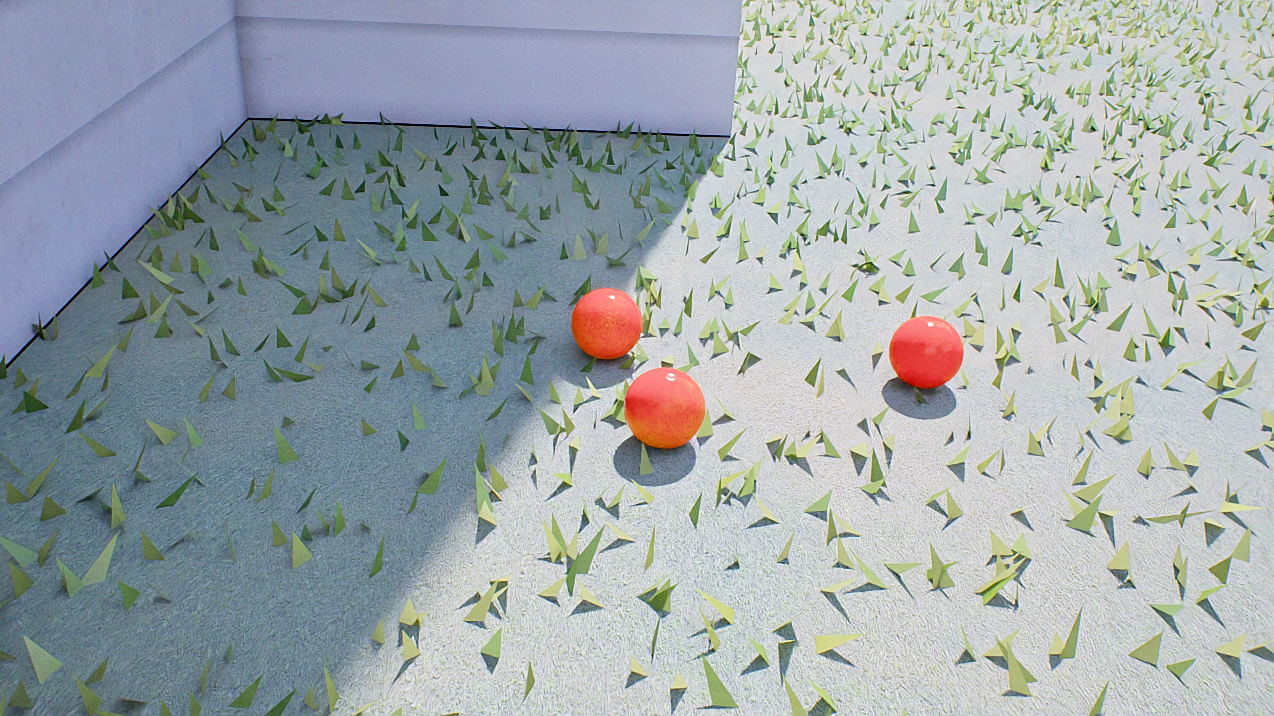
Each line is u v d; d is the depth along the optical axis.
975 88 2.373
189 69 1.668
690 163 1.851
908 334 1.196
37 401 1.096
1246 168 1.948
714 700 0.807
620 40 1.906
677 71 1.933
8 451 1.043
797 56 2.498
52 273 1.267
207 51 1.741
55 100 1.262
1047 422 1.123
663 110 1.965
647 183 1.711
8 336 1.176
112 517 0.951
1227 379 1.259
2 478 1.005
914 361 1.188
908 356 1.191
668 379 1.065
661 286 1.381
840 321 1.328
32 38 1.208
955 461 1.096
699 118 1.973
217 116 1.795
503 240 1.524
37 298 1.234
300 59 1.906
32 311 1.224
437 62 1.914
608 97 1.951
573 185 1.714
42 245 1.242
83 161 1.335
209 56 1.751
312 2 1.862
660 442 1.070
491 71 1.924
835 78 2.385
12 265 1.180
